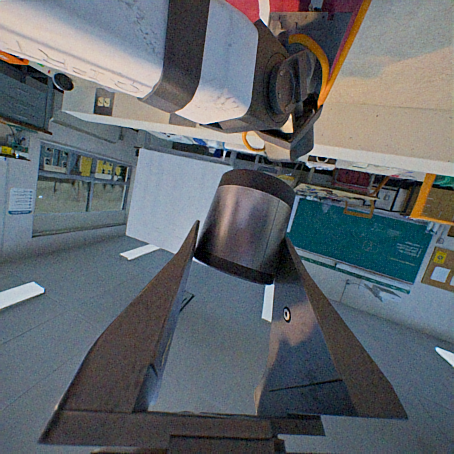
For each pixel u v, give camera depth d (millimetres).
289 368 85
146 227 1806
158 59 79
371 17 248
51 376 1356
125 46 70
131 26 69
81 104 745
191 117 138
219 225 100
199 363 1728
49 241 2933
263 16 282
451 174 448
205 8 84
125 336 53
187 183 1626
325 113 459
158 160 1727
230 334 2173
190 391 1479
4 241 2427
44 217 2848
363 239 3523
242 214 97
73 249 3239
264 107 127
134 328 55
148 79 84
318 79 248
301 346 79
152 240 1777
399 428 1585
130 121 690
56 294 2137
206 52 91
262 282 94
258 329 2373
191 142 1212
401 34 260
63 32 59
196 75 89
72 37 61
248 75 108
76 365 1465
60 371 1400
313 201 3782
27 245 2674
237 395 1533
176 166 1668
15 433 1051
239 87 106
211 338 2048
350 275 3634
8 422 1086
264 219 97
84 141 3033
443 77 311
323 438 1382
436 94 350
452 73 300
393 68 317
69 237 3214
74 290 2268
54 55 68
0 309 1758
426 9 225
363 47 293
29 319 1753
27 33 59
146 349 52
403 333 3127
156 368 60
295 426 80
